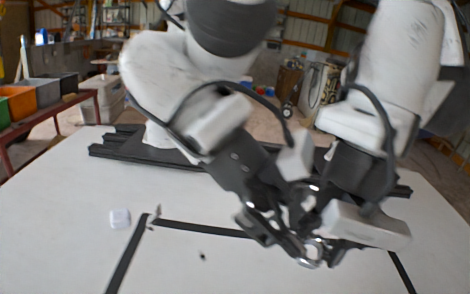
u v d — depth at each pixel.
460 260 0.478
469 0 2.842
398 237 0.174
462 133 3.540
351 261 0.491
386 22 0.177
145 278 0.412
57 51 4.189
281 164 0.215
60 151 0.775
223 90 0.261
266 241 0.244
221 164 0.255
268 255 0.497
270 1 0.190
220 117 0.200
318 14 5.515
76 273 0.389
